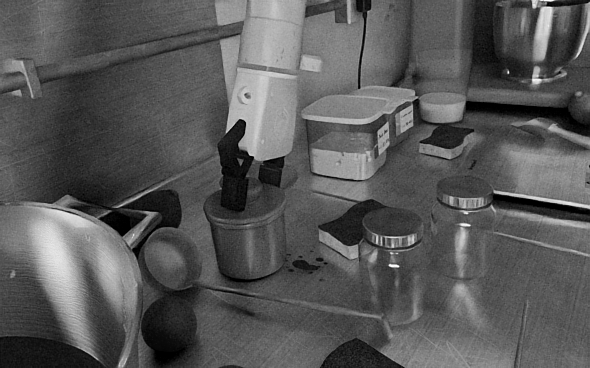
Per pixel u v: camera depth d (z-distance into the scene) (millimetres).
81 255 287
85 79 620
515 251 612
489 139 966
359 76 1133
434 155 907
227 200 566
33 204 302
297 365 468
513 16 1084
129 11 656
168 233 606
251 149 550
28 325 325
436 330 497
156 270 598
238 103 552
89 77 624
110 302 272
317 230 696
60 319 314
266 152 565
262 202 593
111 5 633
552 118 1050
